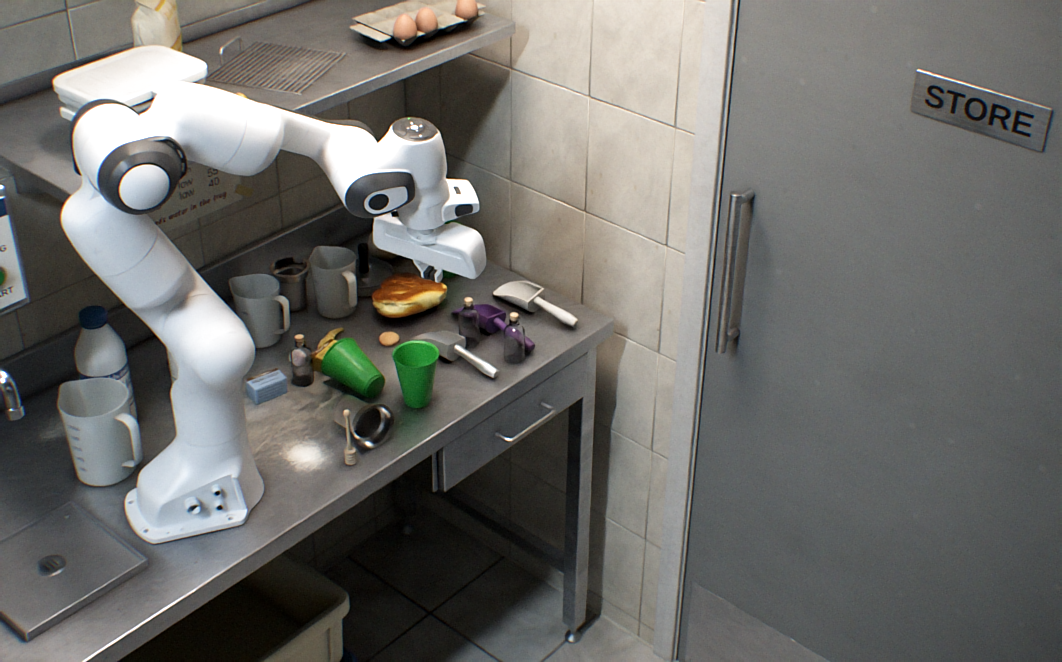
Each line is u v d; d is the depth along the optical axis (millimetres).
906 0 2111
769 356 2593
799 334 2522
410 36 2466
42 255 2441
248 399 2506
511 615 3279
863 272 2369
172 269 1982
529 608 3300
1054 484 2279
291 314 2750
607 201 2717
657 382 2831
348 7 2660
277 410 2479
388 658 3160
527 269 2963
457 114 2916
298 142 2118
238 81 2345
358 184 2083
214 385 2040
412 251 2282
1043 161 2064
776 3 2271
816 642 2819
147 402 2495
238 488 2204
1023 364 2228
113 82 2091
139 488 2209
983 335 2257
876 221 2309
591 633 3233
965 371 2309
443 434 2441
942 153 2174
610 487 3068
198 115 1880
